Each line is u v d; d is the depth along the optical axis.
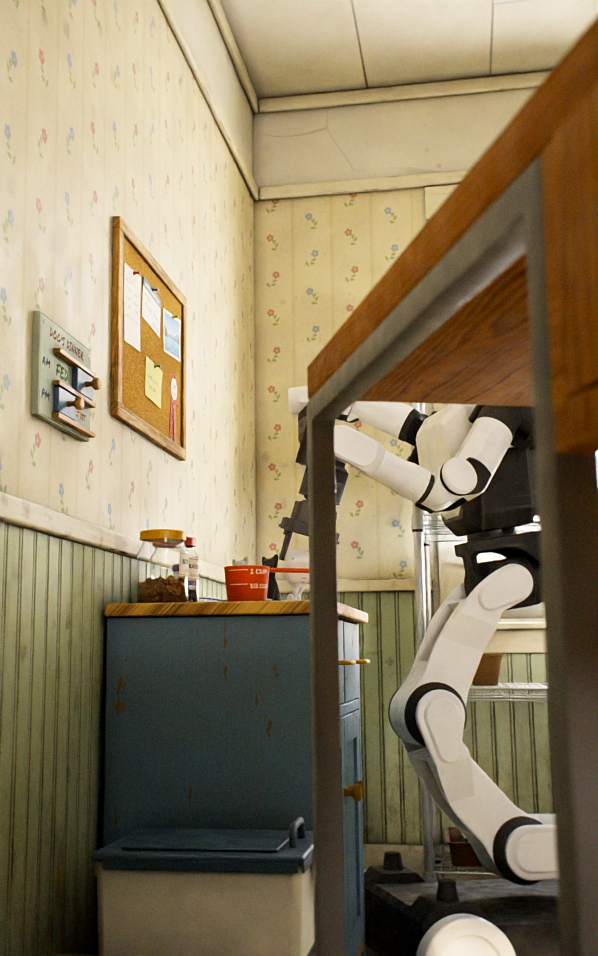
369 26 3.515
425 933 2.304
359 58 3.697
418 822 3.482
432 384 1.068
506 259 0.660
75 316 2.063
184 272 2.889
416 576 3.092
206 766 2.032
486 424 2.453
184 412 2.768
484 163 0.652
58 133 2.014
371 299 0.892
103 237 2.243
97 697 2.080
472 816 2.543
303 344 3.796
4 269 1.751
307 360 3.785
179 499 2.753
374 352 0.878
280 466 3.743
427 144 3.834
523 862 2.499
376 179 3.825
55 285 1.968
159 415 2.570
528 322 0.871
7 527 1.707
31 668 1.777
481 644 2.606
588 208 0.511
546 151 0.564
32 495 1.828
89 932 1.999
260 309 3.842
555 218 0.552
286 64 3.729
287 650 2.040
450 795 2.532
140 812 2.039
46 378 1.871
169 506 2.659
